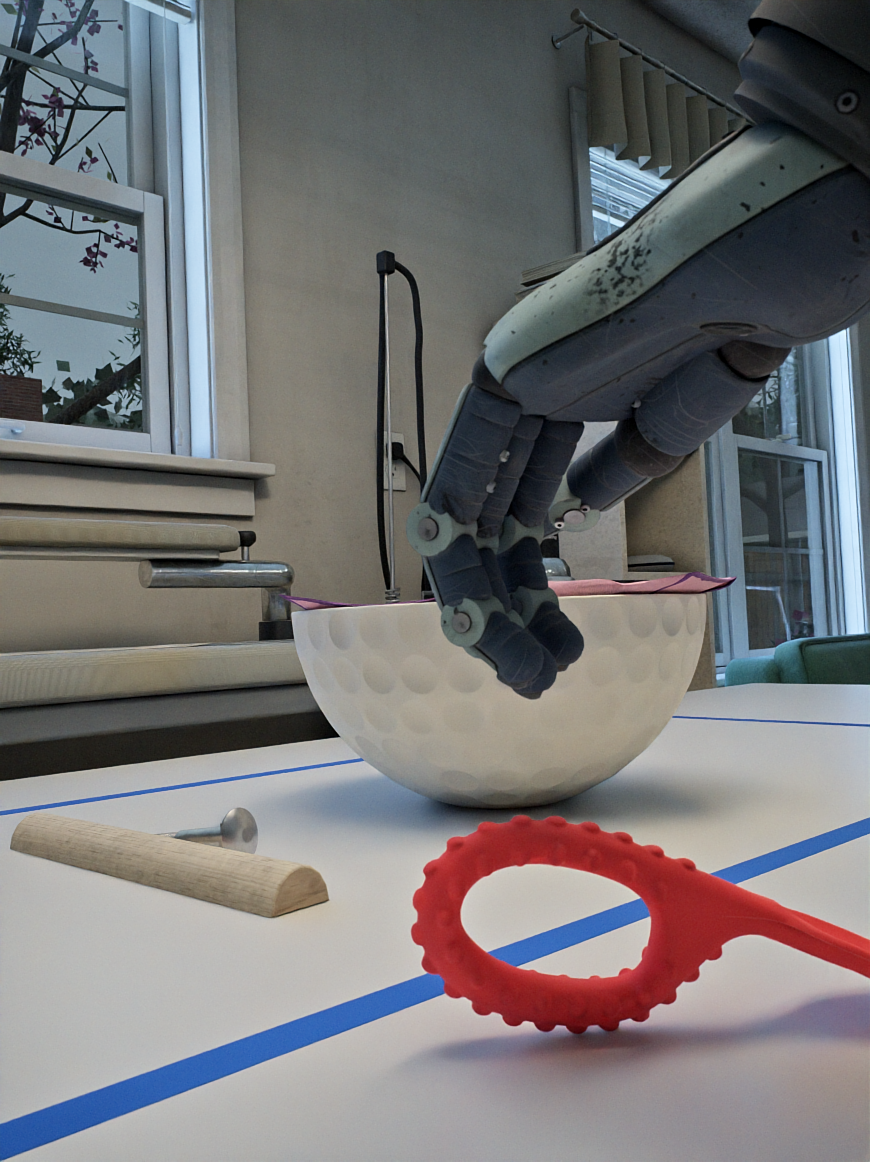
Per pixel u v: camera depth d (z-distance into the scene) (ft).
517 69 7.622
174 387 5.715
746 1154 0.621
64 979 0.997
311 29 6.283
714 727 2.993
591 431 6.457
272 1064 0.779
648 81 8.327
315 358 6.143
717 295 0.626
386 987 0.937
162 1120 0.696
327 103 6.333
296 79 6.178
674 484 7.120
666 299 0.648
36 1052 0.821
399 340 6.625
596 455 0.857
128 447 5.538
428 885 0.797
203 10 5.717
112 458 5.014
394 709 1.645
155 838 1.420
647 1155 0.624
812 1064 0.740
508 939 1.064
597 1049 0.782
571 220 7.959
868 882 1.226
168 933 1.137
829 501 11.235
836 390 11.297
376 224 6.551
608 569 6.358
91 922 1.195
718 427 0.789
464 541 0.768
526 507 0.855
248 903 1.210
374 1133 0.666
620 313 0.666
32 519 4.053
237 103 5.803
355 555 6.260
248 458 5.702
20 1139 0.677
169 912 1.224
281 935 1.112
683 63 9.245
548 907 1.177
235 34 5.827
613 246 0.676
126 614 5.204
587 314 0.673
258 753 2.825
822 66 0.564
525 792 1.726
